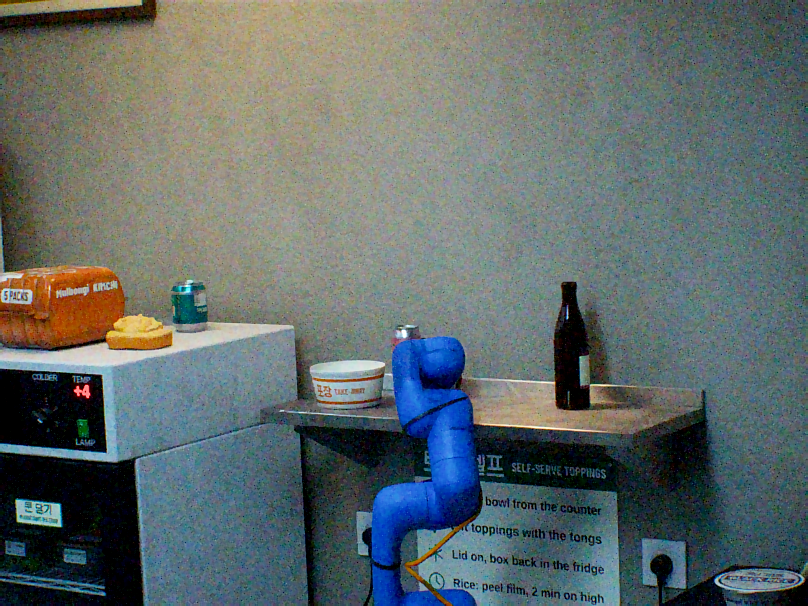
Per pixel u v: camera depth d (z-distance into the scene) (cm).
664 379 374.8
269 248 419.7
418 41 394.7
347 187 407.6
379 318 407.1
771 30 355.4
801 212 356.5
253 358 401.3
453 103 392.1
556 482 389.2
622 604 385.0
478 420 366.7
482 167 390.3
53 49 445.2
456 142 392.8
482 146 389.8
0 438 382.9
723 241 365.2
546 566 392.6
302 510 416.2
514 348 391.2
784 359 361.5
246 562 401.0
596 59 374.5
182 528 384.2
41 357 379.4
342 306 411.6
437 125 394.6
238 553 398.8
